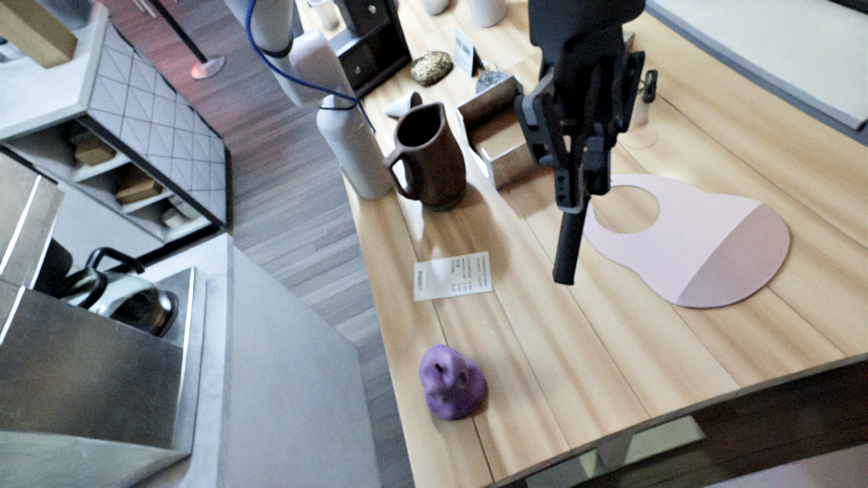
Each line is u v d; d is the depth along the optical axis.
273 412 1.115
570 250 0.368
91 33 2.276
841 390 1.427
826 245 0.627
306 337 1.468
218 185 2.738
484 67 1.063
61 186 2.187
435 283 0.766
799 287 0.607
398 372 0.698
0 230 0.742
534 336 0.663
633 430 0.596
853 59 1.300
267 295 1.323
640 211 0.726
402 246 0.838
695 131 0.779
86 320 0.795
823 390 1.435
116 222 2.399
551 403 0.607
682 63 0.871
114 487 0.870
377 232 0.878
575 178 0.337
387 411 1.759
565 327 0.657
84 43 2.231
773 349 0.577
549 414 0.601
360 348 1.951
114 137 2.079
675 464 1.419
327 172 2.708
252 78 3.611
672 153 0.769
